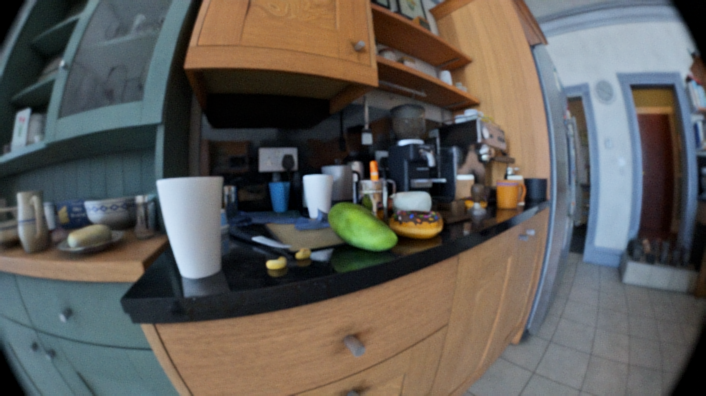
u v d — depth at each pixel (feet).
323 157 2.885
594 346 1.657
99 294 0.612
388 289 0.991
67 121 0.648
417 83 3.002
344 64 1.799
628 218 3.312
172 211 0.594
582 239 7.237
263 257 0.936
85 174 1.324
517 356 2.552
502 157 2.539
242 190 2.413
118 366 0.584
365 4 1.861
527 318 2.818
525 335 2.843
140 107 1.065
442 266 1.186
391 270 0.889
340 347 0.884
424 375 1.272
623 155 3.403
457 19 3.520
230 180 2.336
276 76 2.010
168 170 1.407
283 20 1.481
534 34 3.133
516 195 1.931
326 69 1.721
